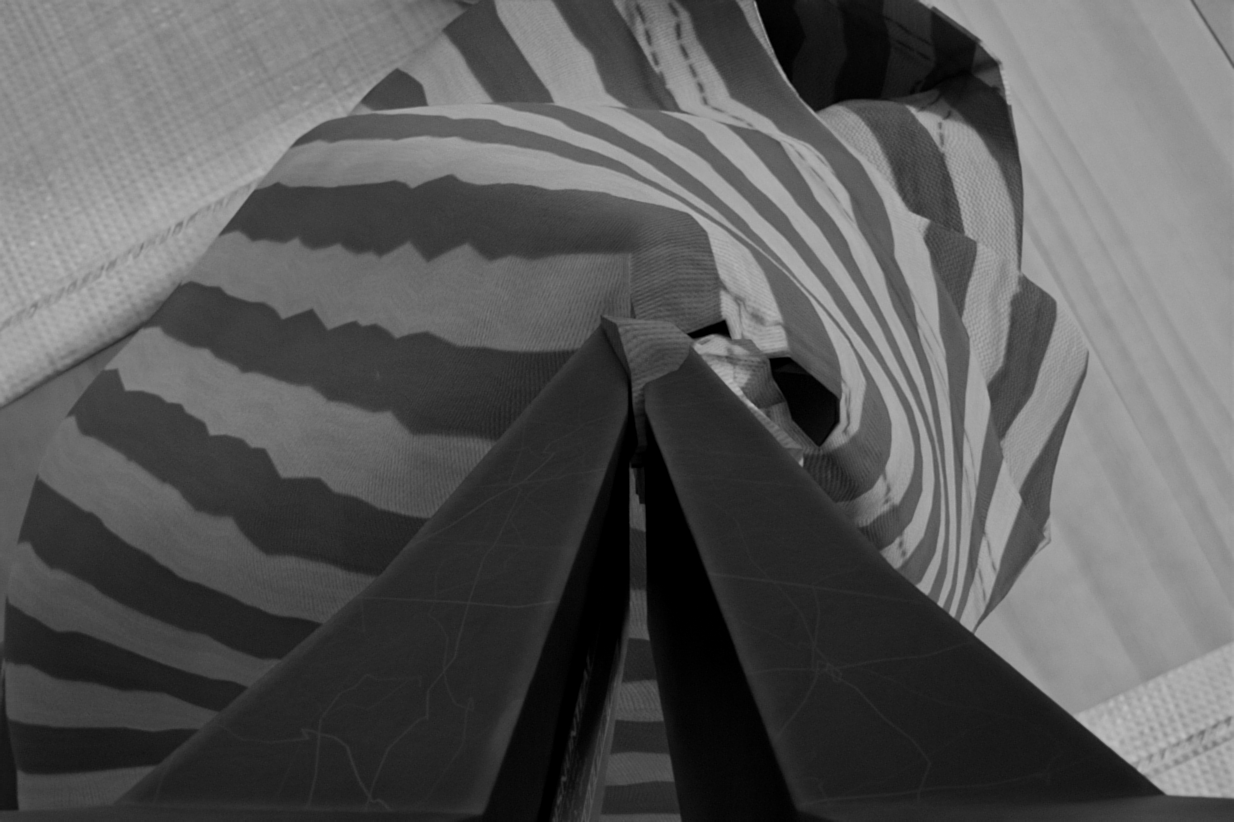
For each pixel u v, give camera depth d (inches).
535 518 3.84
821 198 9.11
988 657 3.30
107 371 9.04
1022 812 2.64
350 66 12.39
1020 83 12.57
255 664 7.49
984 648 3.32
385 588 3.58
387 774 3.00
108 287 11.91
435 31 12.48
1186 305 12.19
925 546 7.19
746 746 3.34
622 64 10.42
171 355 8.67
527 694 3.25
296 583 6.85
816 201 8.97
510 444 4.18
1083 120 12.52
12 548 11.46
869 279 8.69
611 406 4.36
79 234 12.00
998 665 3.27
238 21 12.45
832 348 5.53
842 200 9.35
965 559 9.24
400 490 6.13
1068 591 11.65
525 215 5.99
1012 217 9.99
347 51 12.42
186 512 7.42
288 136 12.23
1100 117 12.53
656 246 5.06
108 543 7.92
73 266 11.94
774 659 3.31
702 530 3.78
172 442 7.89
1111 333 12.12
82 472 8.41
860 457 5.85
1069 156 12.44
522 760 3.25
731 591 3.55
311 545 6.65
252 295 8.49
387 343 6.65
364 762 3.03
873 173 9.84
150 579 7.65
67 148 12.16
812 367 5.34
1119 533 11.76
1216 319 12.17
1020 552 10.17
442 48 10.46
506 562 3.67
